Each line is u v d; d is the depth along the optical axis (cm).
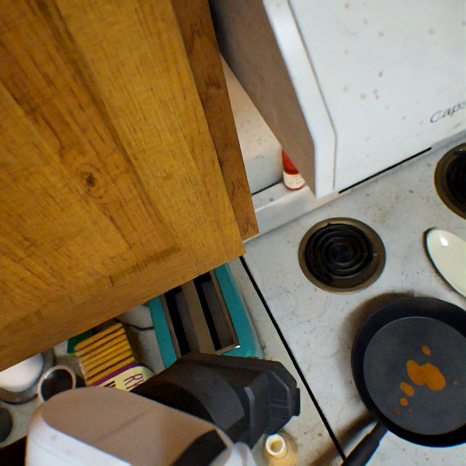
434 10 23.7
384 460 81.5
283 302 98.3
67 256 39.9
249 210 49.5
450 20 24.0
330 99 23.7
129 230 41.0
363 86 23.9
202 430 23.4
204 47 31.8
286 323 96.0
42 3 23.8
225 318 86.0
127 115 31.0
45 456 21.1
